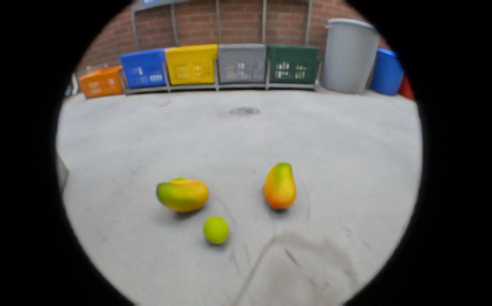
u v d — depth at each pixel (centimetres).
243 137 78.9
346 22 106.3
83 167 61.9
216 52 153.3
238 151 69.6
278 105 112.7
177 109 109.9
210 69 133.0
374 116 99.6
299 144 73.3
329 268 33.0
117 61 162.5
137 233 40.4
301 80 137.5
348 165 61.1
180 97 131.2
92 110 119.2
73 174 58.1
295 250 37.0
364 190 50.7
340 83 136.0
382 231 38.5
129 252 36.1
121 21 137.5
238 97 127.7
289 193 41.6
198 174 58.7
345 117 97.1
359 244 36.7
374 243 36.2
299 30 148.0
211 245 38.5
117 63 163.8
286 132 82.2
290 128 85.5
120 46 153.9
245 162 63.7
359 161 62.9
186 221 43.8
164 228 41.9
